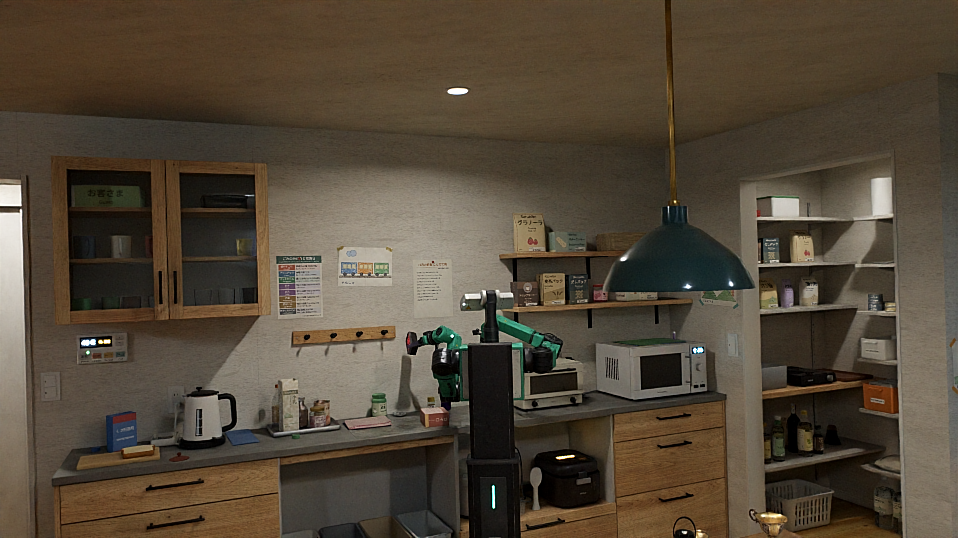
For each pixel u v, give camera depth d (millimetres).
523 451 3679
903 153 2732
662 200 4085
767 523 2077
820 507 4047
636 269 1467
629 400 3566
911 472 2734
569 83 2608
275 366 3186
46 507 2817
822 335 4596
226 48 2105
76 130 2880
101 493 2504
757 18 1979
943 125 2609
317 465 3244
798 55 2341
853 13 1961
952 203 2623
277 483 2750
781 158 3293
